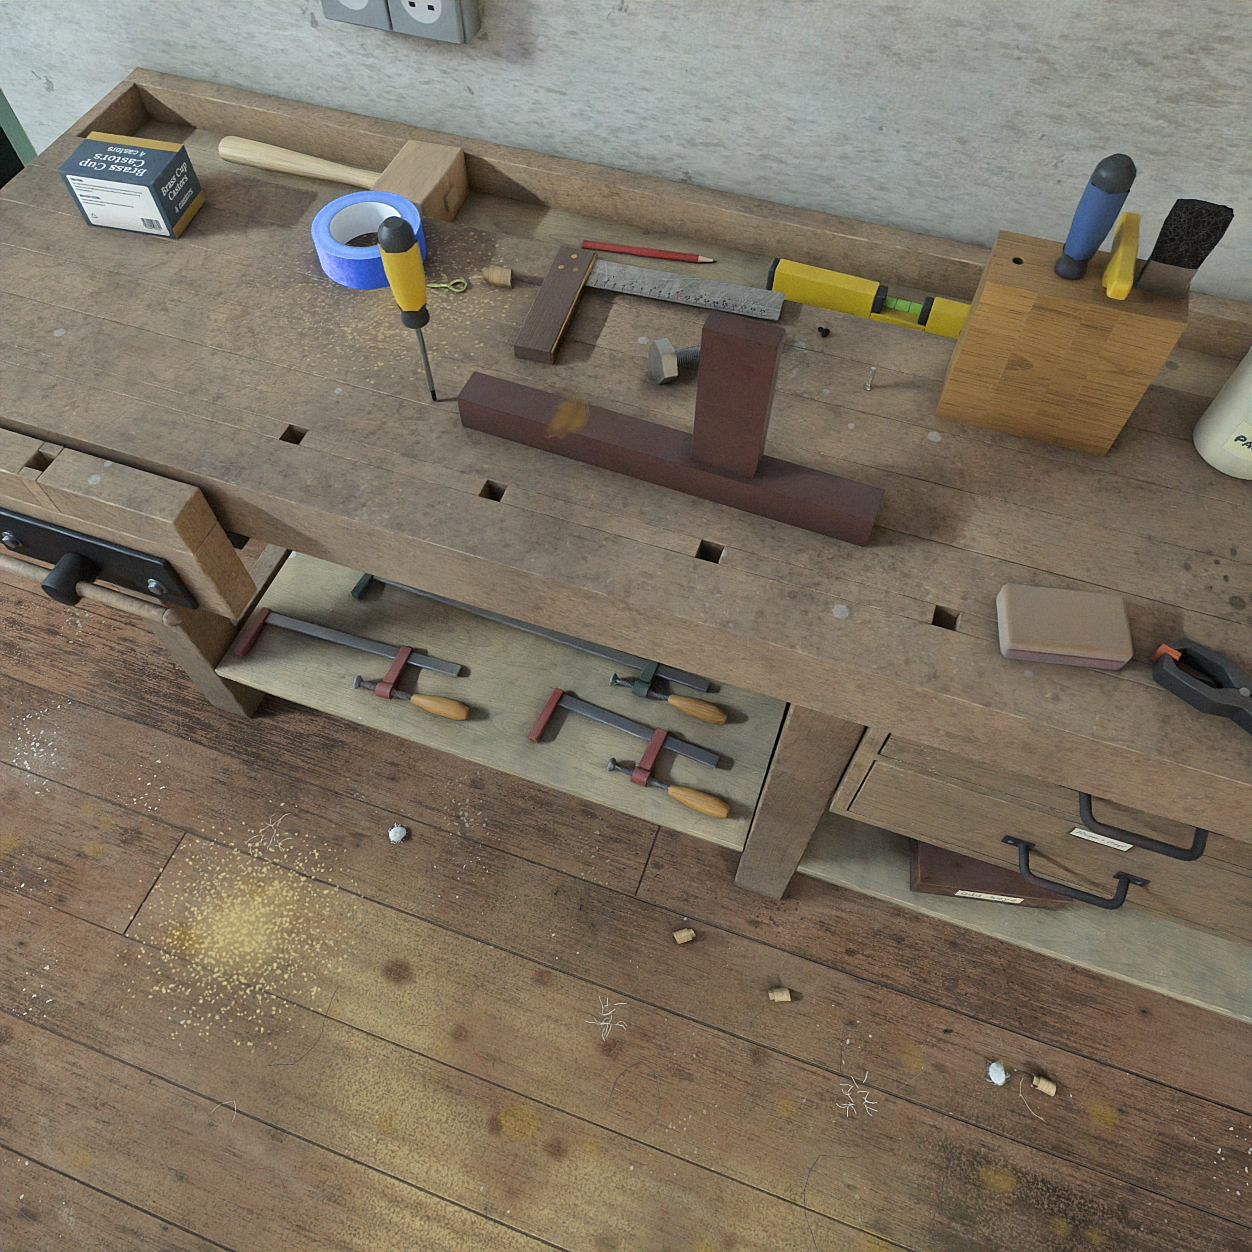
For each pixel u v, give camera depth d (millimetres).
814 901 1572
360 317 1013
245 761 1703
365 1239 1331
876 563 847
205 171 1146
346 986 1505
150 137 1263
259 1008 1489
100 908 1569
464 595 919
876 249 1081
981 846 1112
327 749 1715
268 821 1645
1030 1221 1340
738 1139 1393
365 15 1058
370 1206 1351
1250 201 951
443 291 1034
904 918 1557
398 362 978
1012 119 963
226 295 1032
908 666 793
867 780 1072
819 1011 1483
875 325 1004
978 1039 1462
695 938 1541
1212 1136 1393
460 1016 1481
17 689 1779
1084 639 775
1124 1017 1478
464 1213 1347
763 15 963
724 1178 1368
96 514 914
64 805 1662
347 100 1211
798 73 997
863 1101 1419
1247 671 789
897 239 1076
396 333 1000
